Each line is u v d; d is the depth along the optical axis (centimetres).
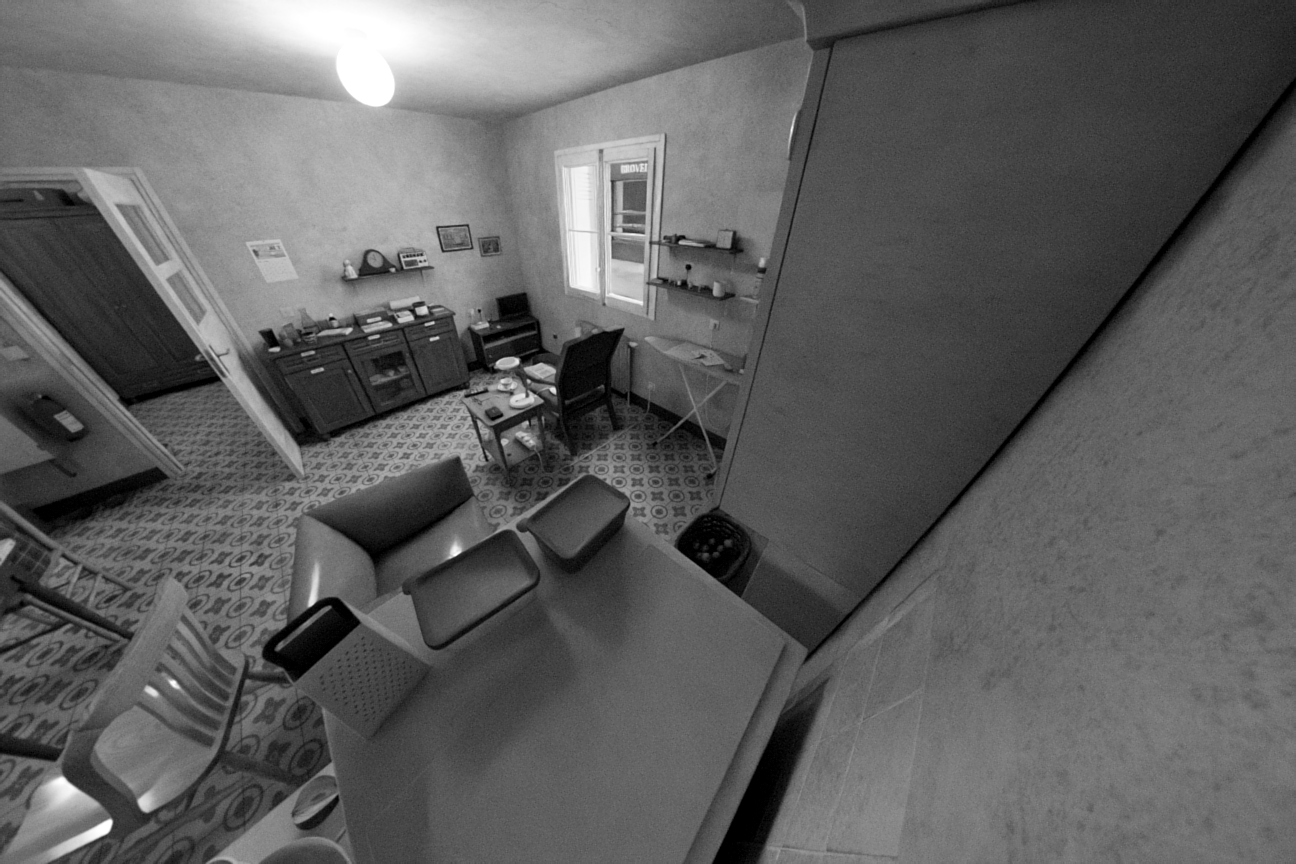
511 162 316.4
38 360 166.1
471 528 150.5
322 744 114.4
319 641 34.4
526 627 48.9
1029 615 17.0
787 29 129.8
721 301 221.2
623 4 117.4
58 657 128.3
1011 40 20.4
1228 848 6.6
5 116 132.0
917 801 17.0
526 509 219.2
